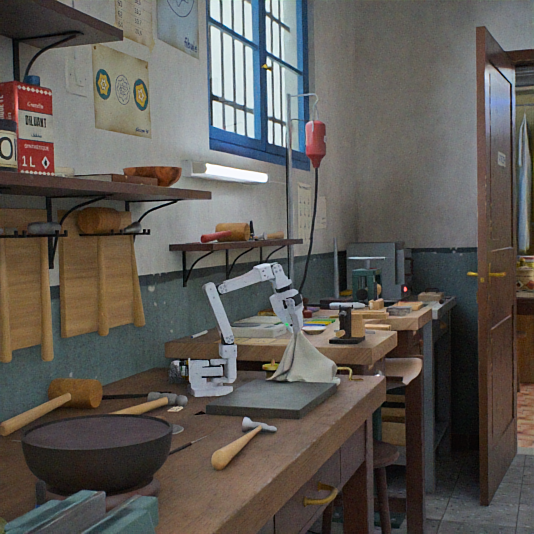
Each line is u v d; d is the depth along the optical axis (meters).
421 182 4.597
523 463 4.315
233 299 2.899
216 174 2.601
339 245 4.330
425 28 4.543
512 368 4.373
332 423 1.600
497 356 3.886
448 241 4.566
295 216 3.597
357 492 2.043
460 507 3.660
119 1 2.144
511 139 4.311
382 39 4.626
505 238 4.159
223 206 2.816
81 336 1.968
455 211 4.544
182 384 2.044
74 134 1.943
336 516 3.521
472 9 4.455
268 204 3.258
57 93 1.877
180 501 1.153
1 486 1.241
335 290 3.283
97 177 1.767
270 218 3.281
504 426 4.139
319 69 3.972
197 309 2.607
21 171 1.540
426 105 4.565
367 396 1.888
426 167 4.583
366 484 2.034
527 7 4.361
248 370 2.348
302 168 3.805
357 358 2.193
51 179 1.498
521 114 9.113
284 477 1.308
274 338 2.415
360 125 4.694
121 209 2.153
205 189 2.671
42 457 1.082
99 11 2.052
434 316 3.782
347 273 4.307
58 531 0.724
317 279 3.926
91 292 1.981
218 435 1.523
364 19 4.653
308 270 3.783
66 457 1.067
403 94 4.603
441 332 4.182
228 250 2.857
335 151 4.258
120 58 2.148
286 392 1.811
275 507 1.266
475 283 4.529
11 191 1.593
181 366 1.924
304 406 1.669
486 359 3.607
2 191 1.586
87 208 1.889
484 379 3.616
